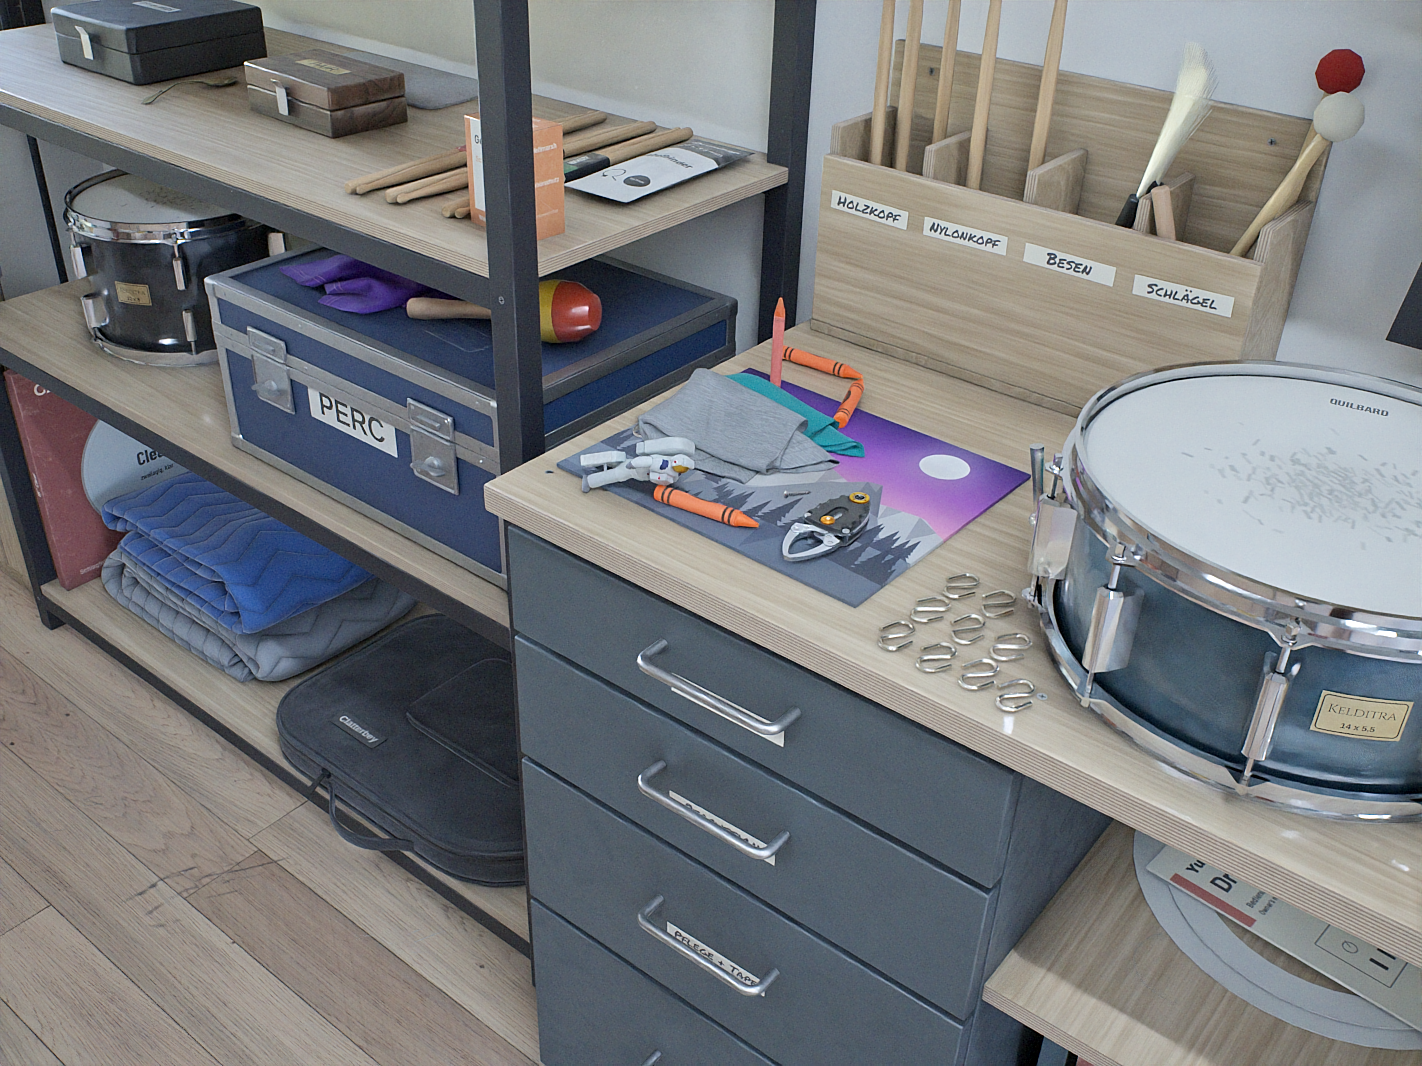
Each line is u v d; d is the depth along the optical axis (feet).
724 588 3.597
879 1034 3.923
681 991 4.508
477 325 5.301
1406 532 2.978
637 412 4.446
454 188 4.853
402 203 4.747
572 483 4.041
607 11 5.649
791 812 3.768
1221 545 2.908
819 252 4.897
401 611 7.784
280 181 4.915
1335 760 2.866
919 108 4.871
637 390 5.278
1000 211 4.378
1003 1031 4.061
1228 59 4.182
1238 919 3.856
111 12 6.127
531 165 4.133
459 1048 5.796
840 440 4.227
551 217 4.472
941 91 4.633
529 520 3.948
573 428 5.048
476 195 4.529
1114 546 2.971
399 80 5.508
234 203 5.069
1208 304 4.065
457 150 5.141
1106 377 4.378
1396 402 3.540
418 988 6.056
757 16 5.198
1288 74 4.090
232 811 6.957
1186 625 2.909
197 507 7.501
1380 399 3.553
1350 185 4.107
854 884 3.722
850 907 3.773
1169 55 4.290
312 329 5.266
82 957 6.132
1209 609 2.851
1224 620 2.836
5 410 7.480
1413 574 2.833
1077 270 4.290
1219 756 2.978
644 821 4.240
